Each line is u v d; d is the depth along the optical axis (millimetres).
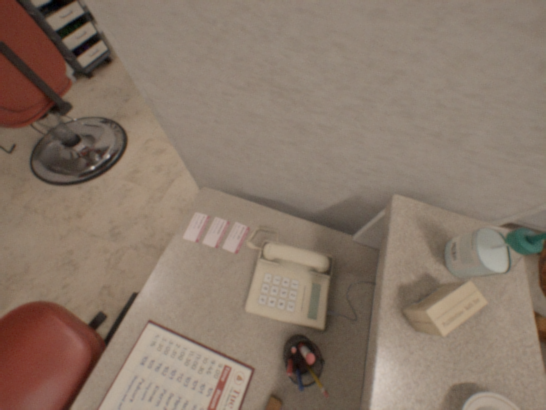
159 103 520
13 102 1031
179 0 308
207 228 669
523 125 302
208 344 536
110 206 1470
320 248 664
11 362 669
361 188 549
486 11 222
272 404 480
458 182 428
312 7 265
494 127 317
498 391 312
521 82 262
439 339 337
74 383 664
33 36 1047
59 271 1270
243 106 441
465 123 325
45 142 1628
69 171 1532
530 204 417
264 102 415
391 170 460
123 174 1587
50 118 1376
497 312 361
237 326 557
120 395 476
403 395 303
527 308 367
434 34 250
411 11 240
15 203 1436
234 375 504
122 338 530
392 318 346
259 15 291
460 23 235
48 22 1592
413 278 377
